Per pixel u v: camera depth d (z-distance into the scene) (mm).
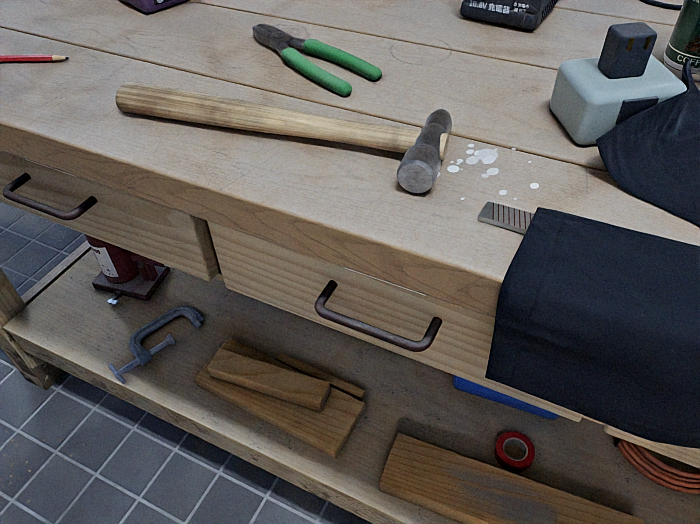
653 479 900
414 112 529
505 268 388
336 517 1115
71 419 1280
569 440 962
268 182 461
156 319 1143
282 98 553
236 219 471
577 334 371
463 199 440
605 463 933
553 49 609
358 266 440
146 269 1190
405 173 432
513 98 541
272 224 454
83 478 1184
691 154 467
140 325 1160
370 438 975
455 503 857
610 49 453
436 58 602
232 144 501
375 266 431
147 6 691
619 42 441
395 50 617
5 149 569
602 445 955
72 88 578
